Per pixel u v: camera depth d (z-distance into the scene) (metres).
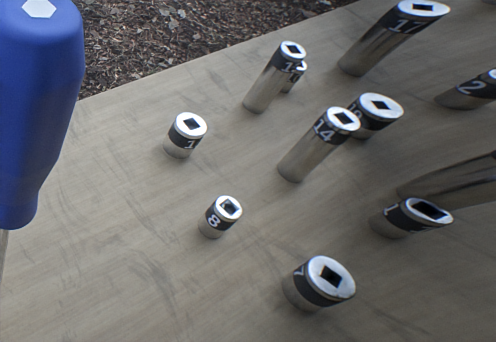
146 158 0.322
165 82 0.373
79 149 0.322
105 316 0.250
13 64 0.110
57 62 0.109
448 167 0.297
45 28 0.106
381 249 0.289
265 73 0.334
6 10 0.109
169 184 0.309
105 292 0.259
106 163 0.316
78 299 0.255
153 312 0.253
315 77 0.394
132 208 0.295
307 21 0.449
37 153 0.135
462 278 0.283
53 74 0.111
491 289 0.282
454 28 0.449
